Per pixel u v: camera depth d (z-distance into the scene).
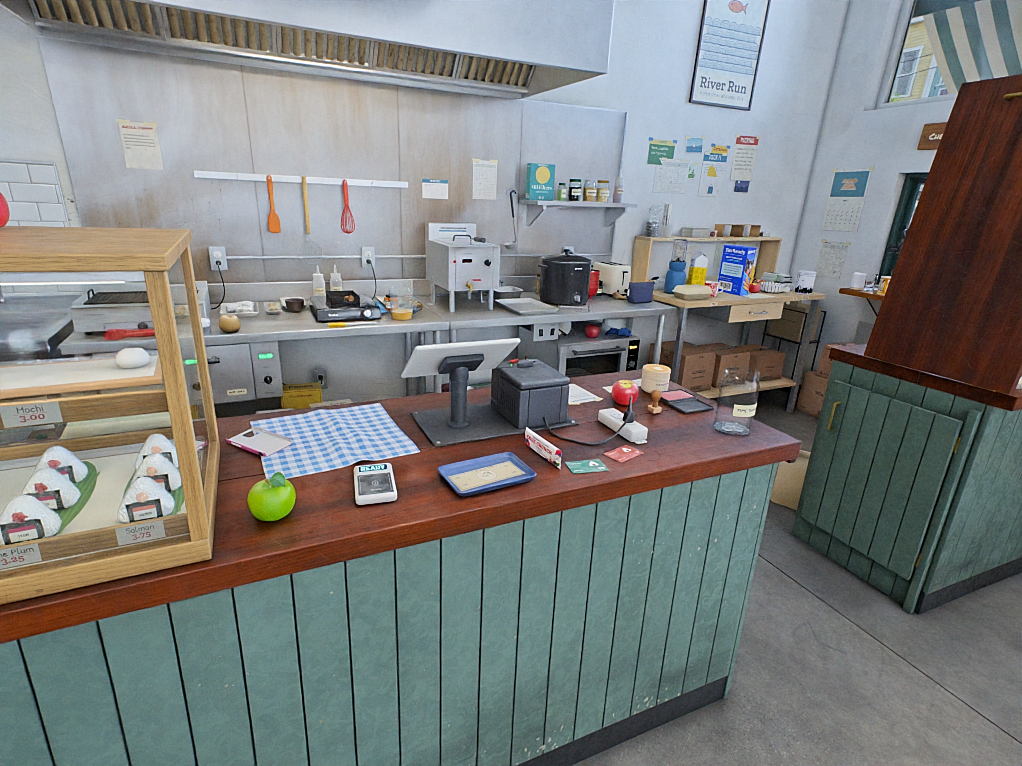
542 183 3.188
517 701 1.350
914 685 1.848
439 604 1.154
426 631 1.161
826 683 1.835
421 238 3.148
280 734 1.088
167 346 0.766
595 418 1.506
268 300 2.903
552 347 3.136
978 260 1.879
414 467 1.202
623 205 3.359
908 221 3.790
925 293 2.014
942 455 1.977
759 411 4.160
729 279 3.743
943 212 1.971
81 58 2.336
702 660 1.634
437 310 2.876
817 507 2.441
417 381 3.424
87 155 2.438
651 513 1.340
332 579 1.027
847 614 2.143
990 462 1.992
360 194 2.940
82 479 1.014
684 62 3.501
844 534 2.342
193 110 2.538
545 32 2.249
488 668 1.273
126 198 2.538
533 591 1.256
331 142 2.807
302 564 0.937
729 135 3.819
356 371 3.241
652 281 3.313
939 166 1.985
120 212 2.545
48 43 2.285
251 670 1.017
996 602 2.255
